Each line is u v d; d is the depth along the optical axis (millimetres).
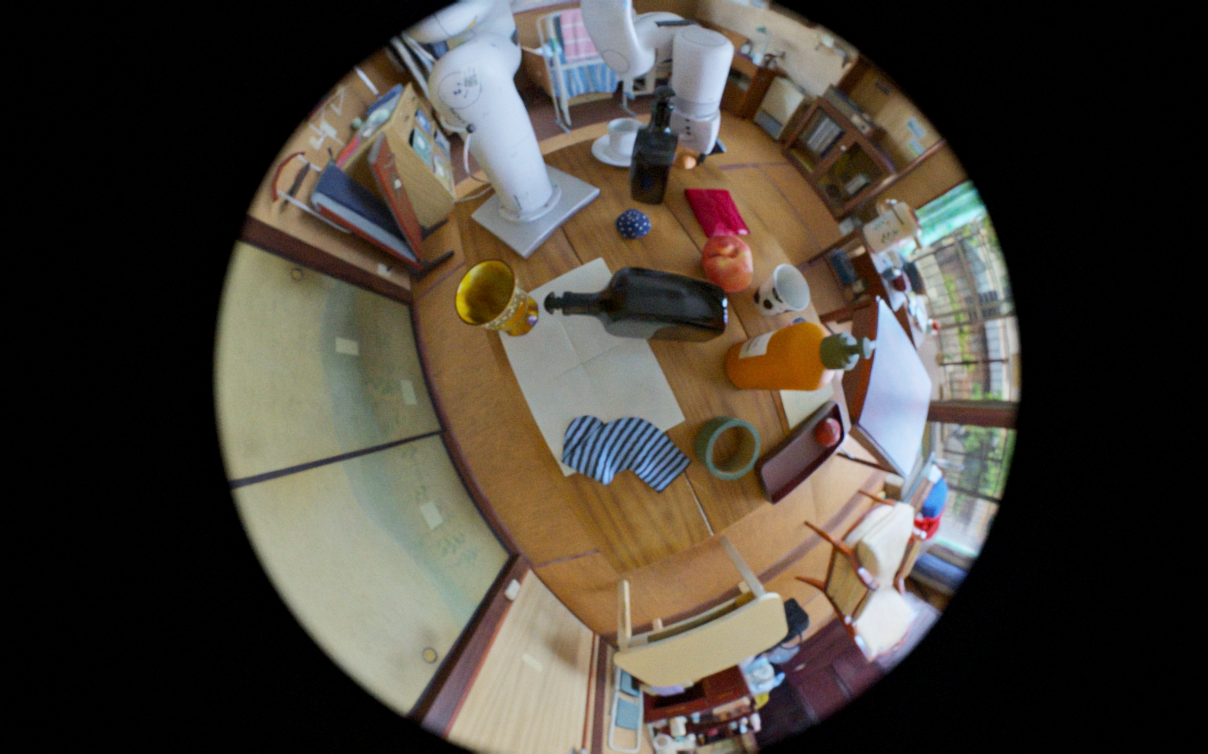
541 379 359
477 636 419
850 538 660
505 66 84
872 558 461
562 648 693
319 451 312
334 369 462
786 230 1089
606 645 949
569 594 1014
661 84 1134
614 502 352
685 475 354
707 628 505
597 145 356
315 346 381
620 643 571
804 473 337
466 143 159
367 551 327
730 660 487
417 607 347
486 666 331
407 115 434
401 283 995
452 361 1065
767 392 357
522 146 206
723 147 278
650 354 359
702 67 105
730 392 357
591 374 359
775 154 1122
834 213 1046
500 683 296
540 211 341
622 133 296
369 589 242
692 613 1002
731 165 1108
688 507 350
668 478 350
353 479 421
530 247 350
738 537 1025
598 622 1001
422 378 1015
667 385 358
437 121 984
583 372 359
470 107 111
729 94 956
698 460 354
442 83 66
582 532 1032
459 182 1113
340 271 509
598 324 361
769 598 506
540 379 359
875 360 492
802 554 1009
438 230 1098
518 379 359
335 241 463
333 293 483
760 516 1029
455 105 100
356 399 543
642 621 1000
